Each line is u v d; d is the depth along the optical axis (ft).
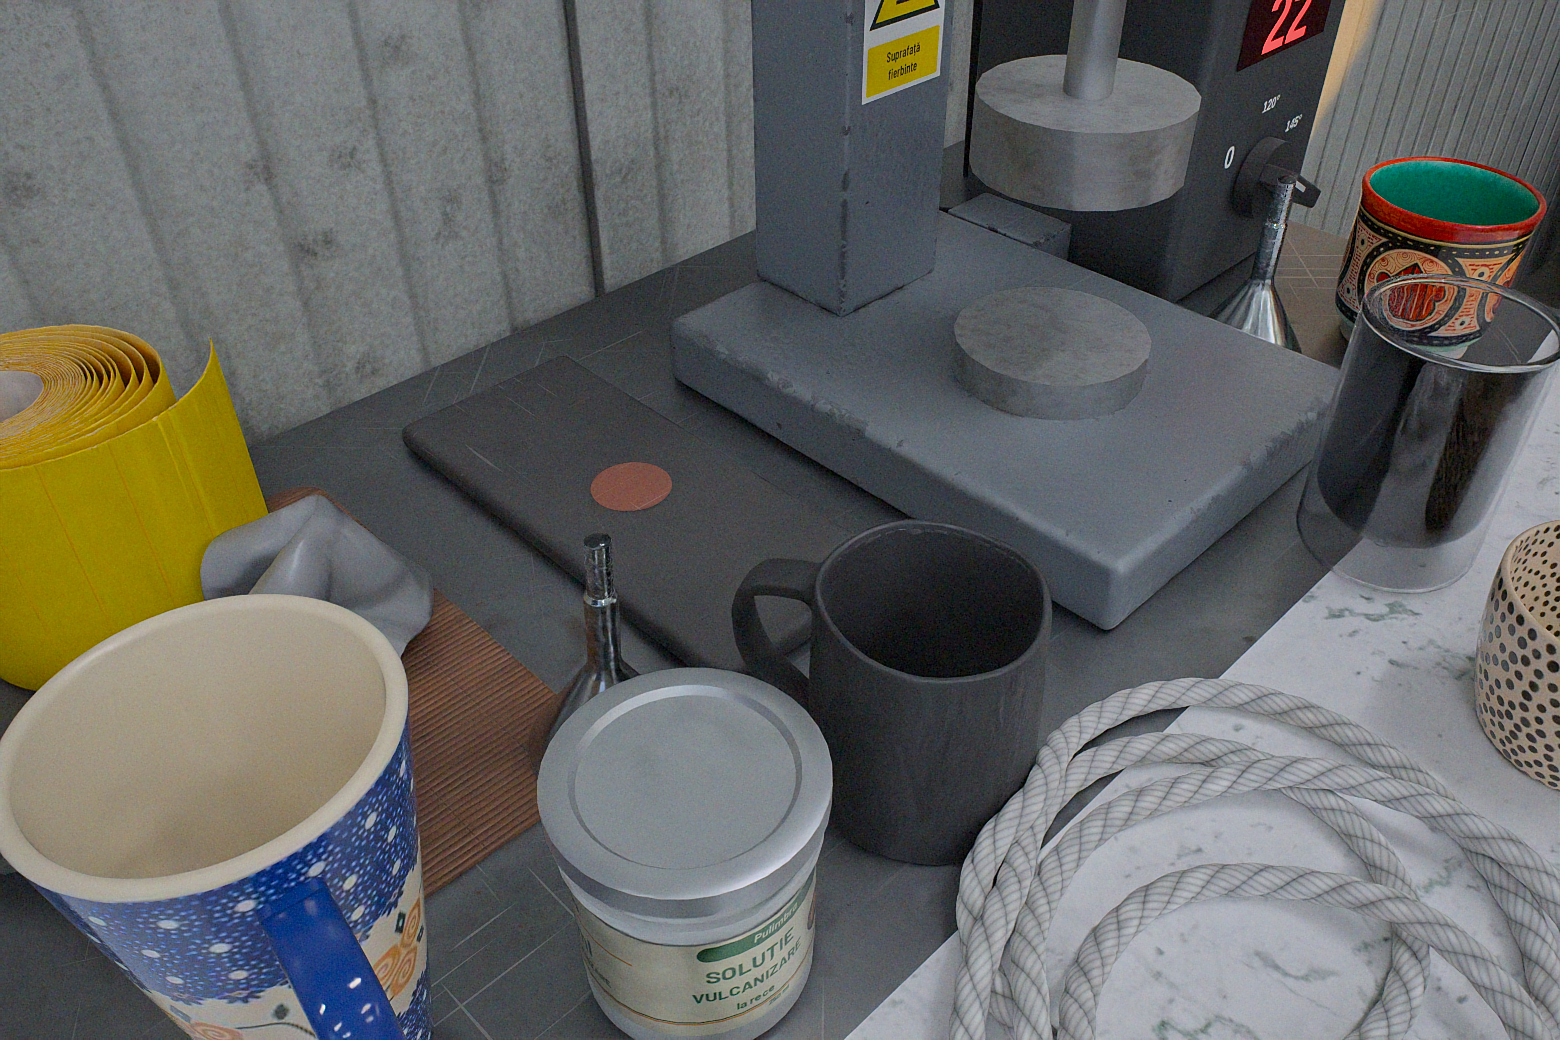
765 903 1.179
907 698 1.352
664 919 1.158
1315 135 5.050
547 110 2.416
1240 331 2.239
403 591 1.762
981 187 2.716
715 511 1.978
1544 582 1.676
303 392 2.316
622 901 1.131
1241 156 2.468
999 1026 1.346
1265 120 2.472
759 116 2.199
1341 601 1.871
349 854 0.984
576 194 2.556
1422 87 5.652
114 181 1.920
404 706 1.031
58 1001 1.377
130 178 1.935
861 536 1.527
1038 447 1.962
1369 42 5.016
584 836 1.165
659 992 1.241
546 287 2.609
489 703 1.711
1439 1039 1.332
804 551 1.900
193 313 2.101
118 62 1.850
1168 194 1.827
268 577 1.559
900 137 2.167
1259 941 1.425
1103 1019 1.352
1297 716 1.654
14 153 1.808
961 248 2.499
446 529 2.019
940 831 1.467
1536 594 1.684
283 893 0.947
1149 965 1.402
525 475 2.055
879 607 1.615
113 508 1.589
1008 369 2.019
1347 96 5.102
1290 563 1.942
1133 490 1.874
